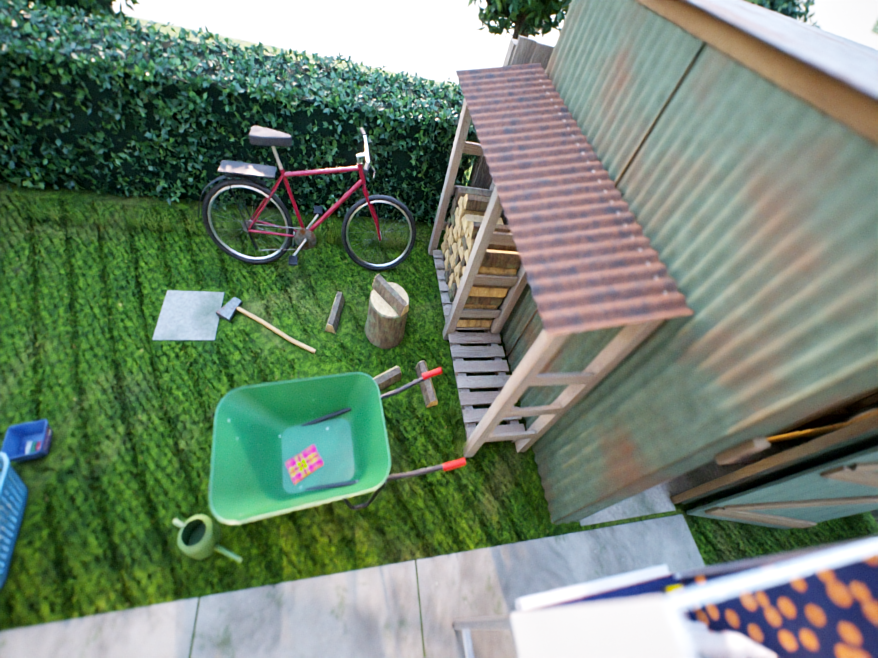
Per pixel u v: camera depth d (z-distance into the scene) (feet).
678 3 5.150
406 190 11.332
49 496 6.311
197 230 10.075
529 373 5.693
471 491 8.076
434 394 8.830
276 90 8.802
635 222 5.654
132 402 7.404
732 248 4.424
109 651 5.511
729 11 4.824
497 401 6.699
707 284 4.682
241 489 5.653
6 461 5.698
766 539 9.227
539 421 7.857
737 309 4.350
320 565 6.688
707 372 4.696
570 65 7.501
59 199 9.524
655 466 5.449
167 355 8.072
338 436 6.917
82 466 6.646
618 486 6.152
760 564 4.093
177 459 7.020
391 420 8.517
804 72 3.758
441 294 10.564
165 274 9.115
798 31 5.991
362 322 9.773
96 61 7.785
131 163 9.440
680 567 8.301
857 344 3.352
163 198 10.318
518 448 8.757
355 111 9.493
